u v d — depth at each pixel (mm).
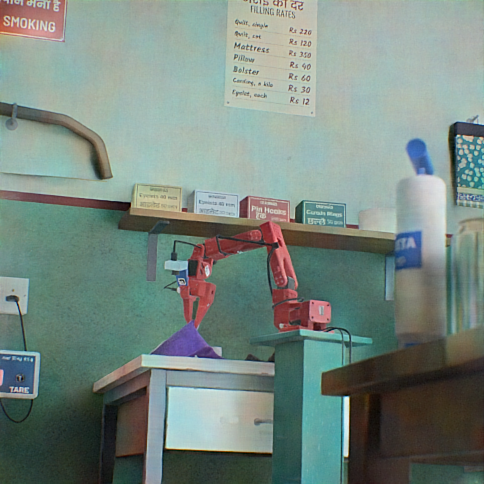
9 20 3037
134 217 2877
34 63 3036
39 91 3025
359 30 3319
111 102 3073
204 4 3203
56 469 2848
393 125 3288
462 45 3402
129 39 3122
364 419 1272
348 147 3237
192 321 2440
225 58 3188
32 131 2999
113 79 3087
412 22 3371
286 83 3220
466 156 3286
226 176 3121
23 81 3019
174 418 2319
